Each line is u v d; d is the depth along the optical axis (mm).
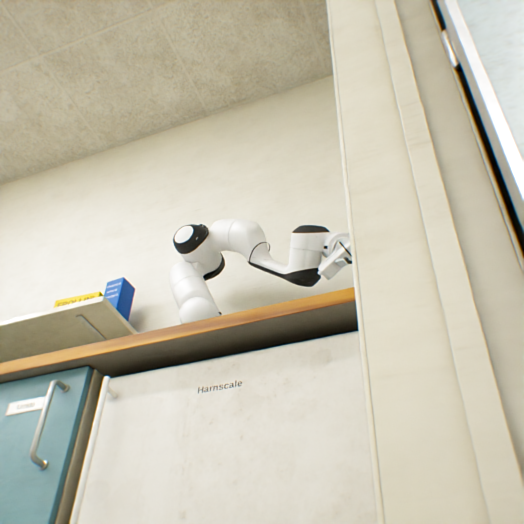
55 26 2567
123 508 976
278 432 956
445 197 661
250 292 2017
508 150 603
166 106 2852
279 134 2552
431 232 637
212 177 2539
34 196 3045
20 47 2648
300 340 1112
